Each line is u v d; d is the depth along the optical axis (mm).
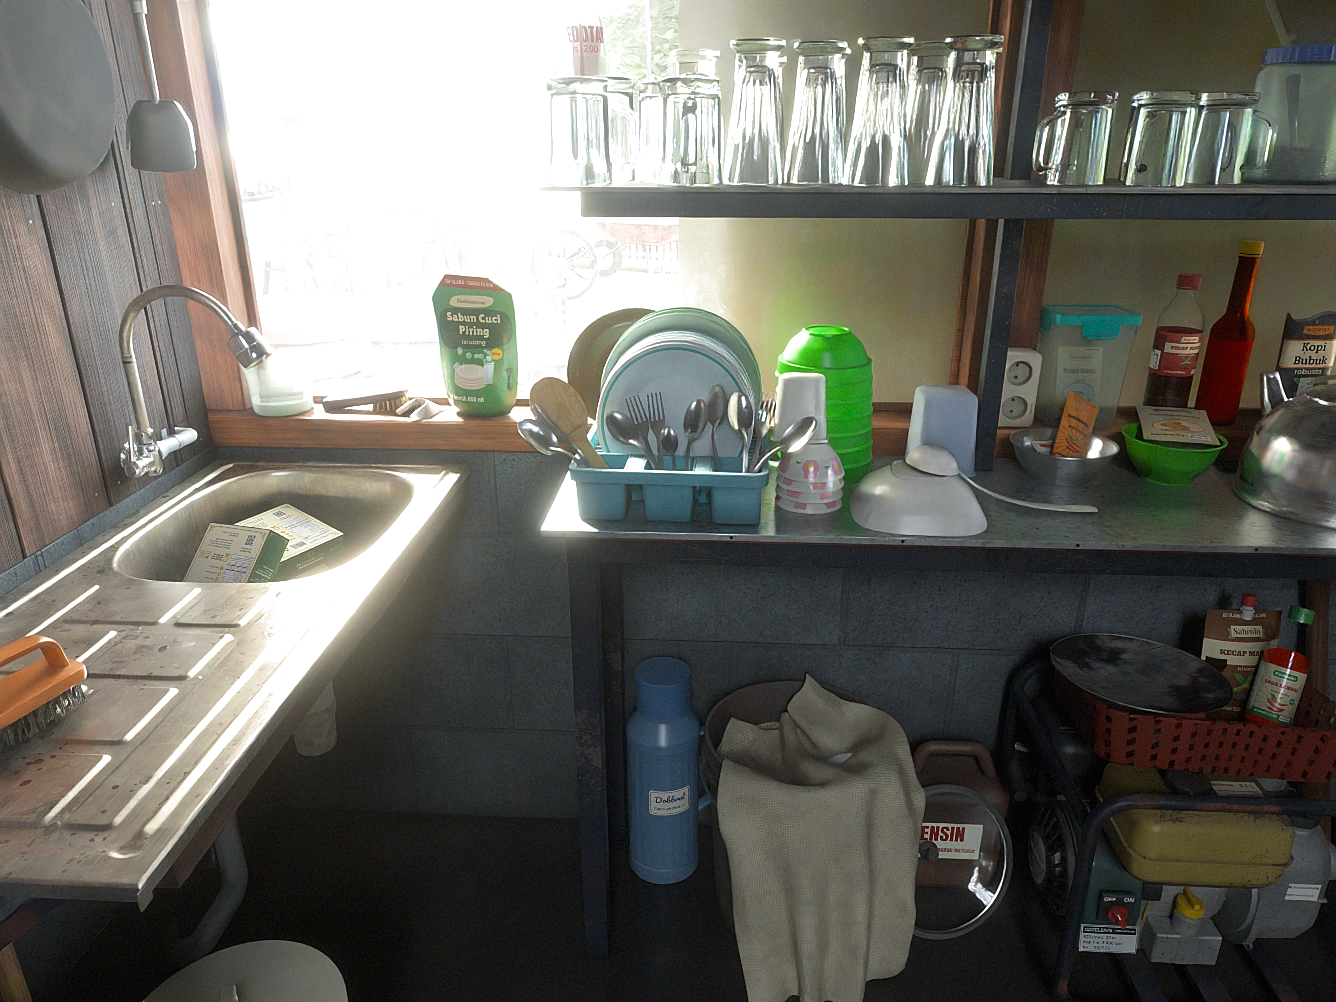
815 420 1219
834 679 1659
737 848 1388
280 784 1817
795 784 1441
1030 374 1453
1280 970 1433
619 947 1523
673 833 1613
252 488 1498
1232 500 1313
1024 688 1643
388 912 1592
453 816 1816
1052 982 1371
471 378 1515
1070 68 1330
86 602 1079
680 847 1629
